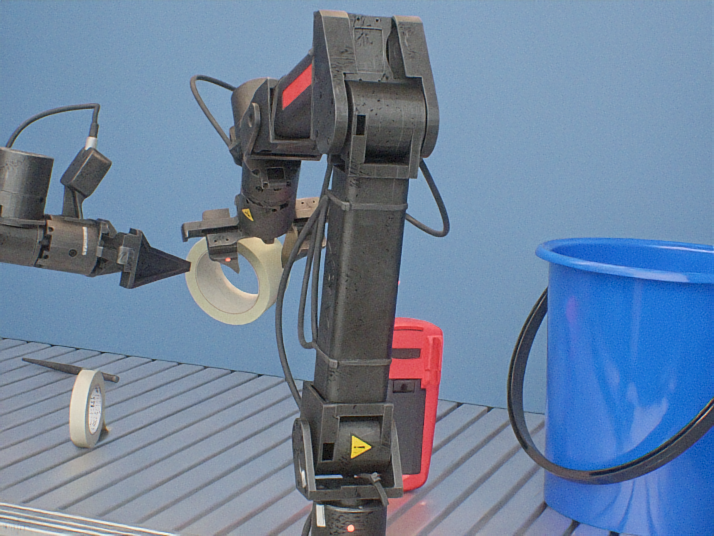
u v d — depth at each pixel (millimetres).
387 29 1206
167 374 2074
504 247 1971
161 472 1602
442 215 1303
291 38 2042
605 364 1475
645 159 1896
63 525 1315
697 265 1662
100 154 1548
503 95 1950
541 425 1935
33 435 1724
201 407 1899
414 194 2006
